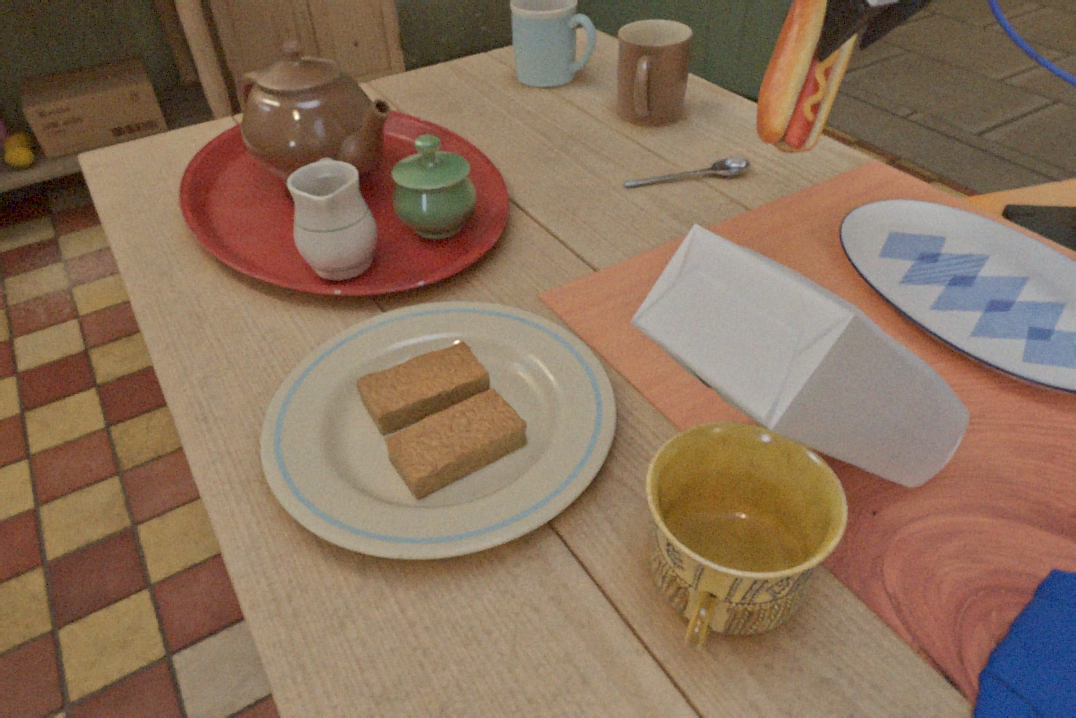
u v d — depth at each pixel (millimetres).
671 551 384
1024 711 370
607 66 1027
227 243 724
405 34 3016
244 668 1231
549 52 948
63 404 1713
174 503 1490
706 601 377
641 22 878
